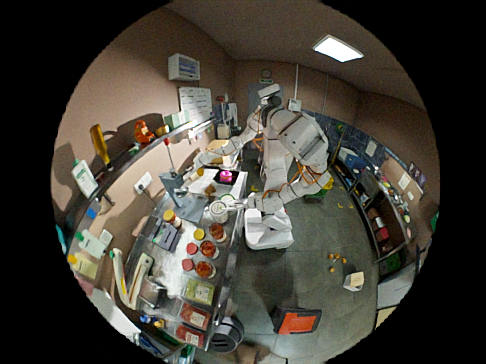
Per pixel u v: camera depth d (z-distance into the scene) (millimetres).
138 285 241
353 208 1690
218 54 1033
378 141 1254
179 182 586
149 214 664
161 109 617
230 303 762
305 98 2186
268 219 967
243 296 841
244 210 1540
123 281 159
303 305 654
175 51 378
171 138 845
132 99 319
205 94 1170
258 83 2164
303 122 283
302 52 913
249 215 1317
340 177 2531
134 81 251
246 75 2042
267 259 1210
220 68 1304
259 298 817
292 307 661
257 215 1316
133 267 343
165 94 586
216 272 469
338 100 1876
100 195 168
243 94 2436
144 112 467
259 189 2185
